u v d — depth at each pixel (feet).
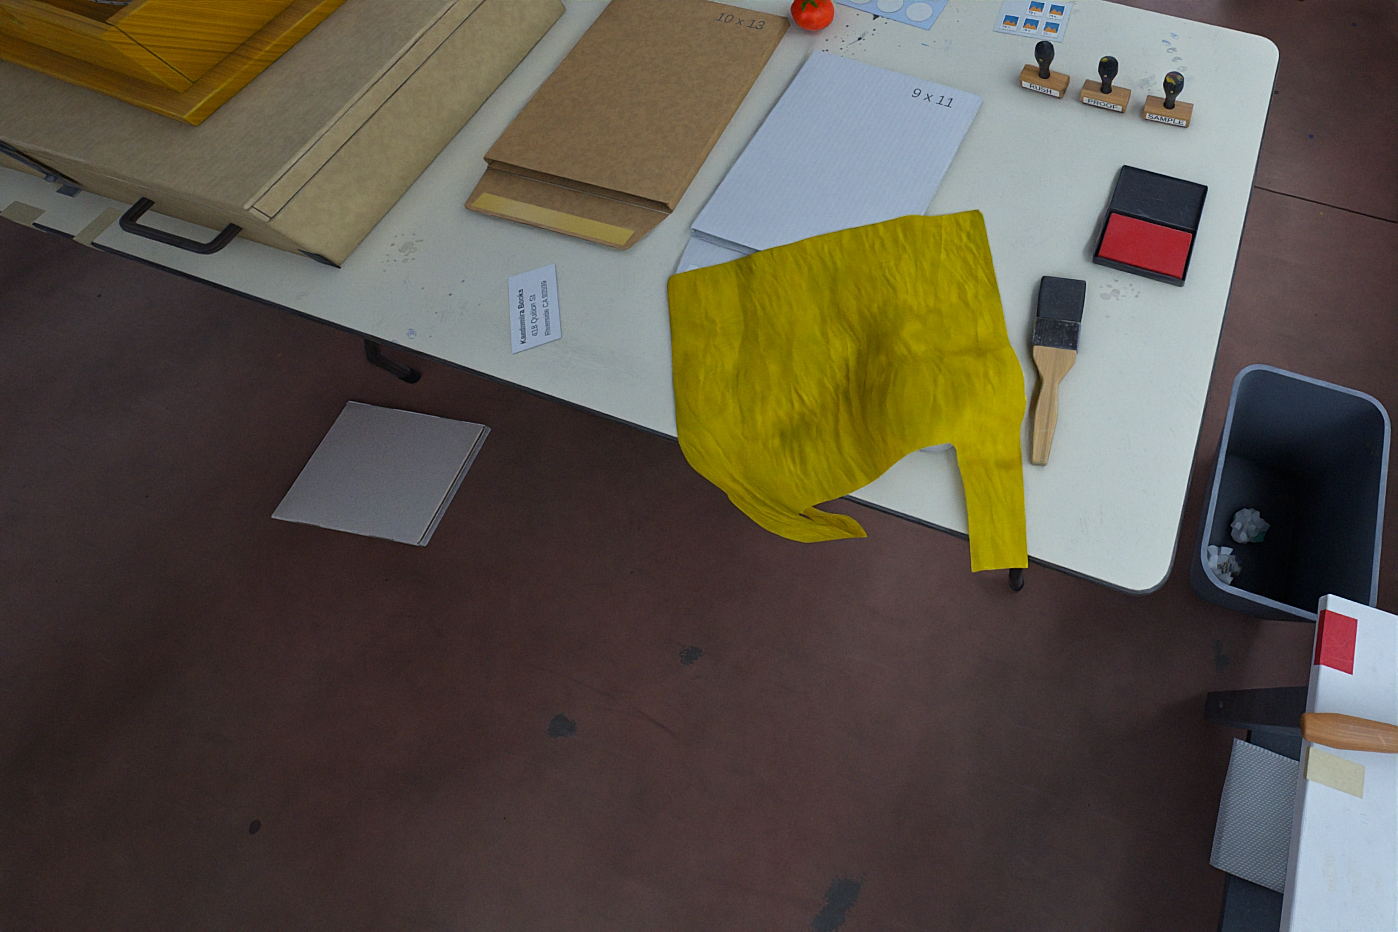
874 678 4.734
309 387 5.638
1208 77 3.460
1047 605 4.956
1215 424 5.585
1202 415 2.658
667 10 3.564
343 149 2.811
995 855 4.300
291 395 5.605
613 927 4.123
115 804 4.368
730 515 5.216
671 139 3.179
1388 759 2.205
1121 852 4.313
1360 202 6.607
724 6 3.583
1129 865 4.284
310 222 2.764
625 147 3.155
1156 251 2.936
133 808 4.360
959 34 3.577
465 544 5.100
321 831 4.317
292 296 2.841
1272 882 3.715
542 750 4.524
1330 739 2.163
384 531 5.061
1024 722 4.626
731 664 4.763
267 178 2.616
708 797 4.419
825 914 4.161
